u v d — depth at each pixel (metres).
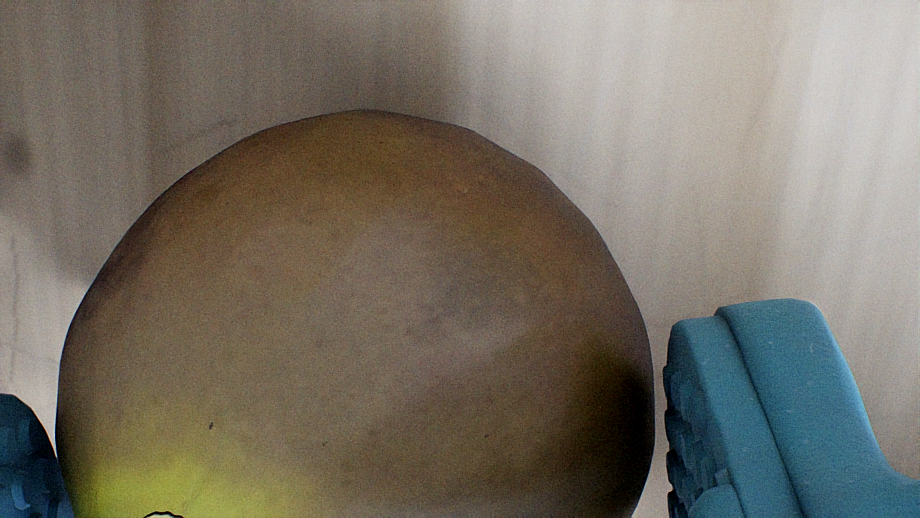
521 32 0.120
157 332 0.094
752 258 0.123
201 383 0.092
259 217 0.096
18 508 0.100
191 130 0.136
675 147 0.120
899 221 0.117
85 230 0.146
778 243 0.121
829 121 0.115
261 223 0.095
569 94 0.121
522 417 0.095
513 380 0.095
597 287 0.102
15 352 0.158
